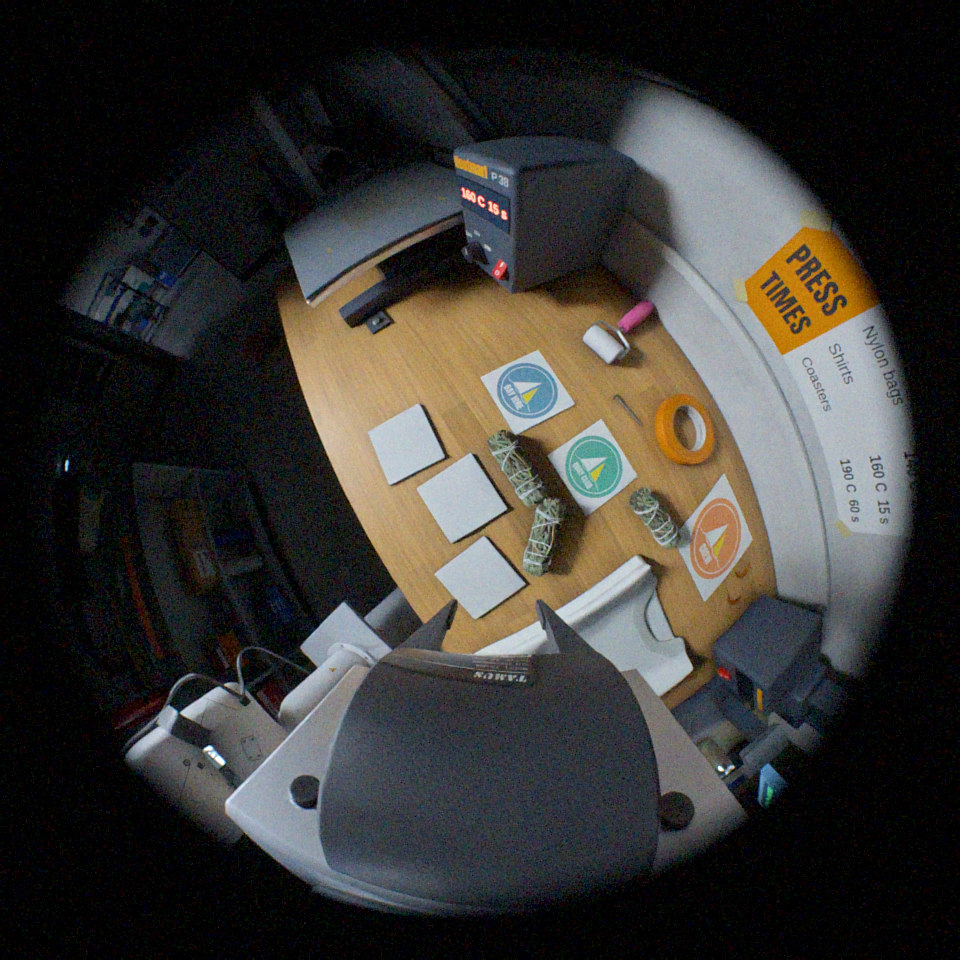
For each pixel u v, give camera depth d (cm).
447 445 36.7
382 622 50.1
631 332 34.4
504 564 34.0
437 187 26.6
